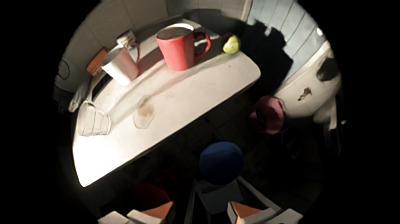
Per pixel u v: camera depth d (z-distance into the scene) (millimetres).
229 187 531
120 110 193
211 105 190
